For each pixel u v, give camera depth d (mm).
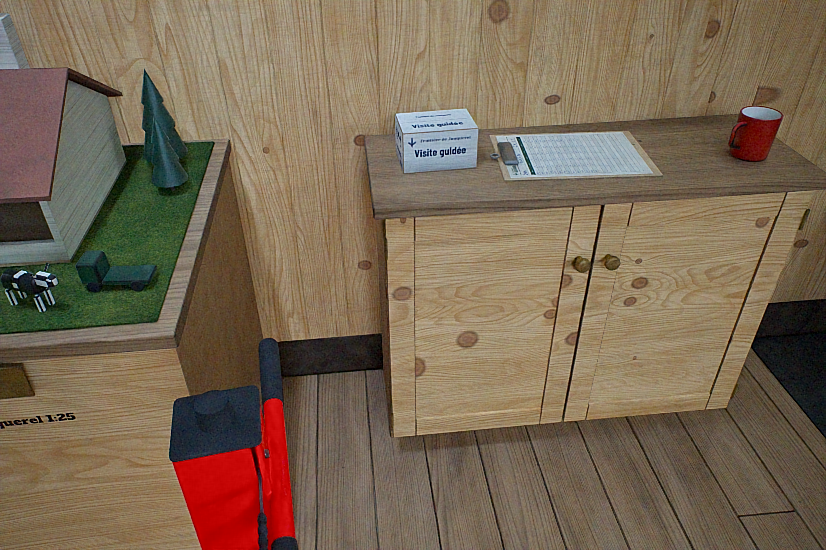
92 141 1214
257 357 1731
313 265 1743
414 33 1419
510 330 1505
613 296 1479
